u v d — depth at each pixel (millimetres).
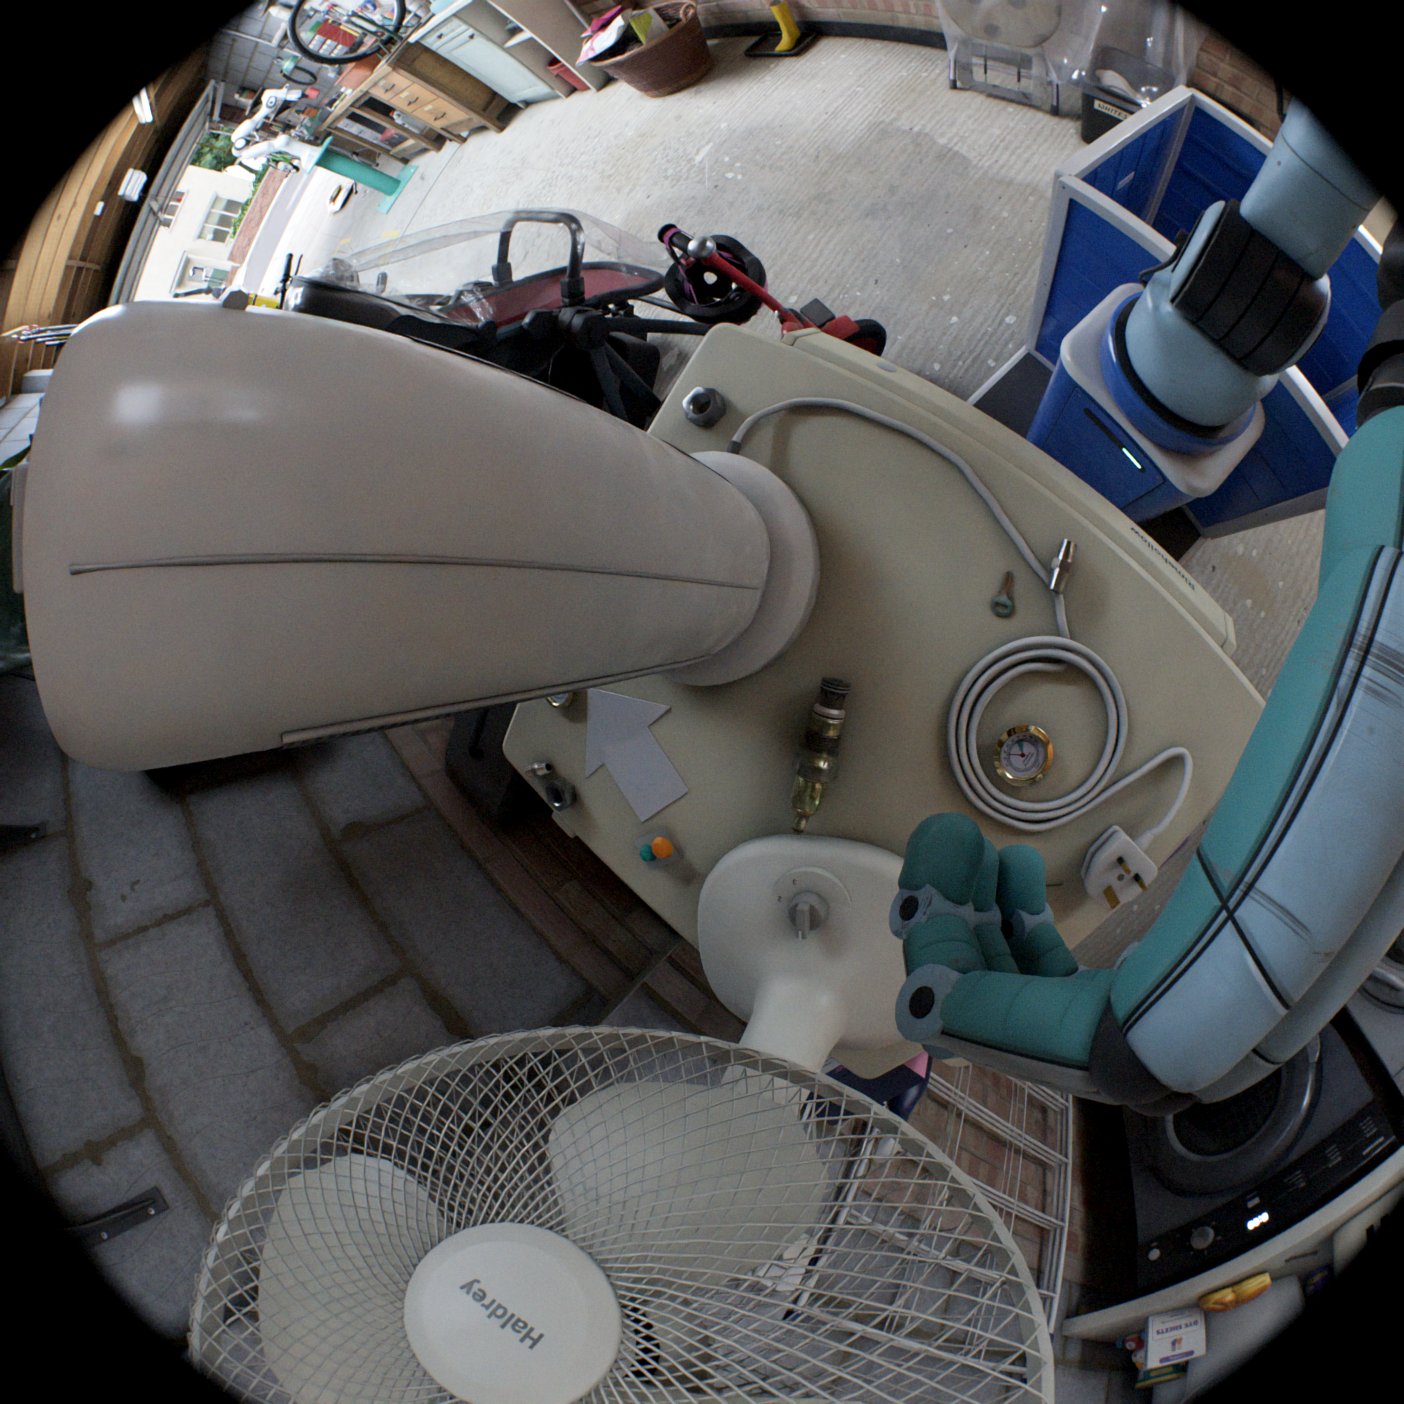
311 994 426
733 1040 637
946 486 299
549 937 738
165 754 62
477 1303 65
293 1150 131
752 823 415
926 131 697
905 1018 80
